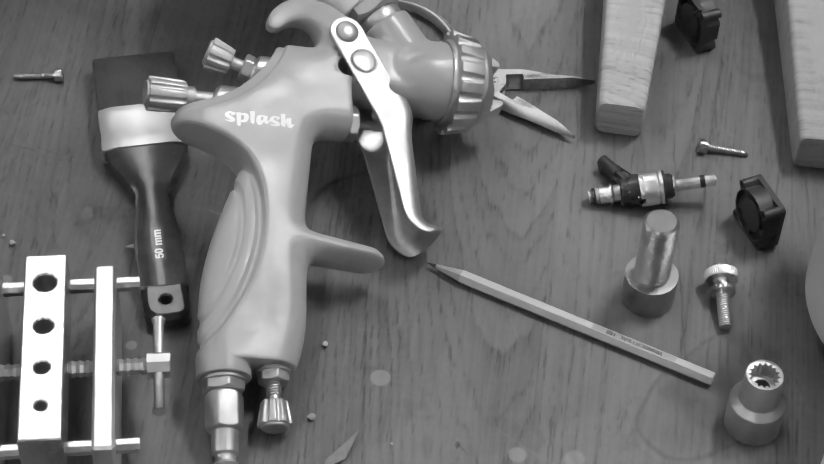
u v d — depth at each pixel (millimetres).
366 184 1211
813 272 1115
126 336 1130
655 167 1228
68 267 1095
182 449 1082
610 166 1211
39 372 1048
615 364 1128
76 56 1274
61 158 1216
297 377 1115
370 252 1130
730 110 1261
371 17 1203
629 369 1126
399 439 1090
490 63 1200
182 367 1117
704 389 1119
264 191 1125
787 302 1162
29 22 1292
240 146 1134
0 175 1206
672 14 1317
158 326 1081
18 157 1216
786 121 1257
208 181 1208
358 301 1152
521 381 1119
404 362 1124
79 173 1209
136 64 1249
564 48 1293
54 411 1021
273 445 1085
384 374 1119
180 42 1285
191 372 1115
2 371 1057
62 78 1256
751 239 1189
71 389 1105
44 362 1043
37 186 1201
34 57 1272
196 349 1126
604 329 1135
